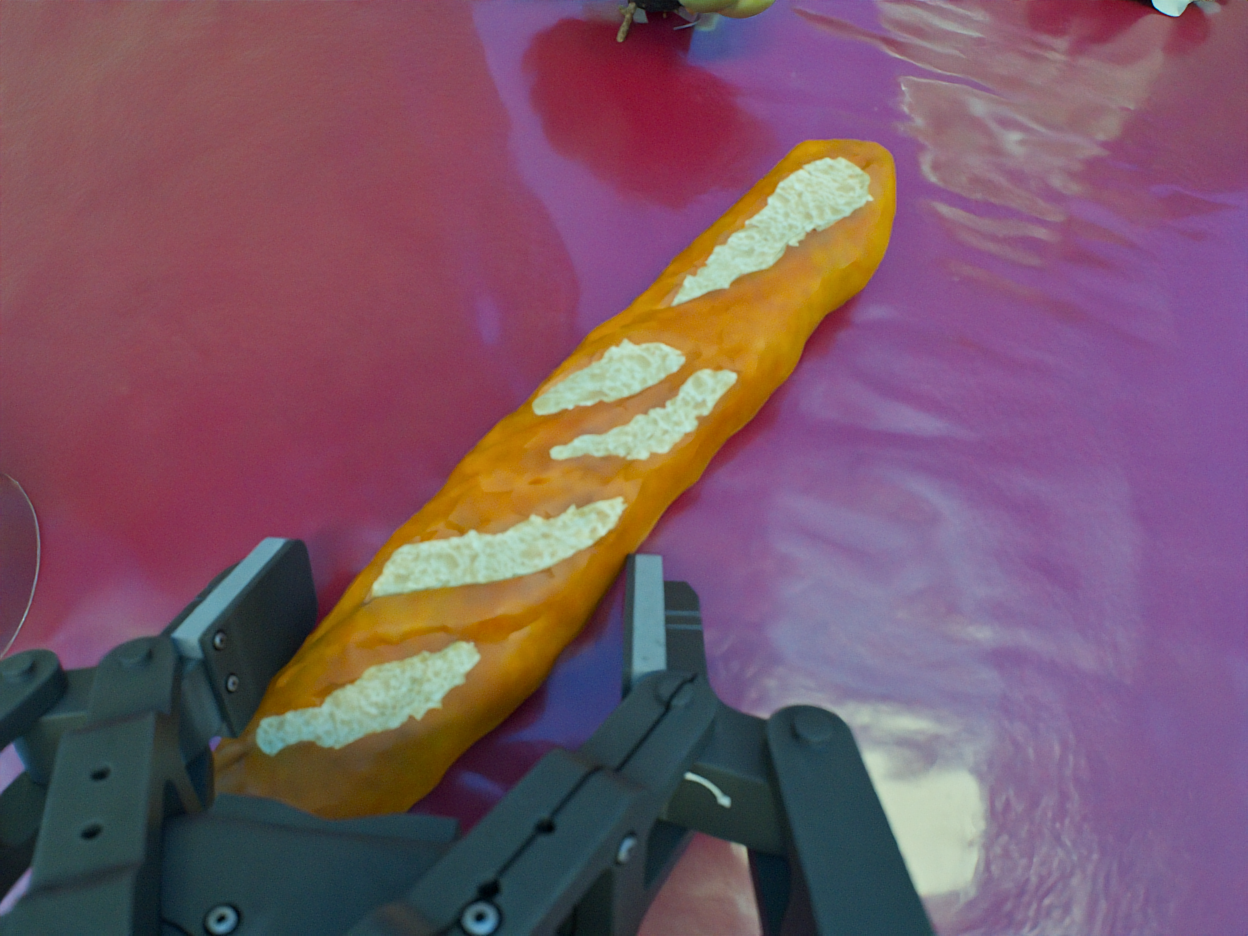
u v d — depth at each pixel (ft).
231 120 0.659
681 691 0.307
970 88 0.648
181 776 0.278
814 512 0.504
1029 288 0.565
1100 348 0.545
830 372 0.542
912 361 0.543
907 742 0.449
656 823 0.319
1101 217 0.592
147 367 0.562
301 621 0.451
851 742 0.285
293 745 0.382
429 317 0.567
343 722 0.387
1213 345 0.545
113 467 0.531
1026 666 0.463
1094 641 0.466
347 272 0.586
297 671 0.398
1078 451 0.515
